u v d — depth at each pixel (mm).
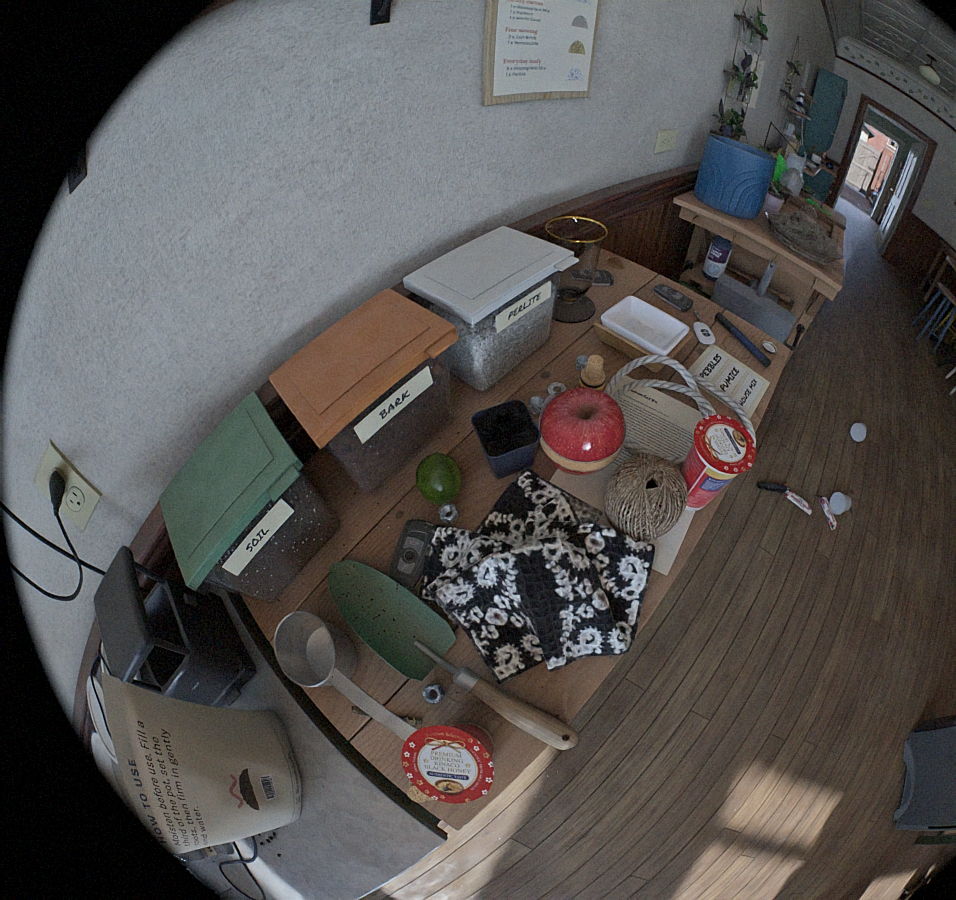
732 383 573
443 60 258
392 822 219
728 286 949
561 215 614
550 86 393
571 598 347
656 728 924
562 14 278
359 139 272
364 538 401
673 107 668
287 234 282
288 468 276
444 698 317
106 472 169
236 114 130
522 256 450
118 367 158
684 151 864
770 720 918
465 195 457
